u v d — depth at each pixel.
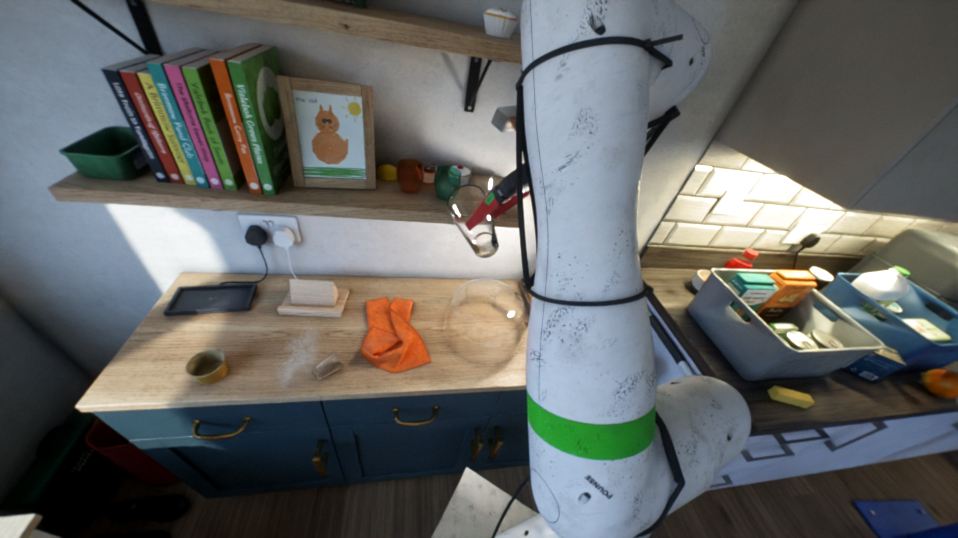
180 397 0.708
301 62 0.675
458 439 1.091
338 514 1.237
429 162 0.816
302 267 1.028
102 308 1.021
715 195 1.065
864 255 1.417
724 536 1.395
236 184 0.645
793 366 0.858
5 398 0.956
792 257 1.329
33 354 1.029
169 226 0.872
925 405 0.941
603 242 0.260
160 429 0.771
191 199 0.613
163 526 1.128
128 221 0.846
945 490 1.727
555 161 0.260
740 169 1.015
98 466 1.133
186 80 0.519
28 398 1.017
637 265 0.276
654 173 0.982
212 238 0.915
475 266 1.132
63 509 1.006
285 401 0.757
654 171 0.977
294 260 1.005
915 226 1.327
